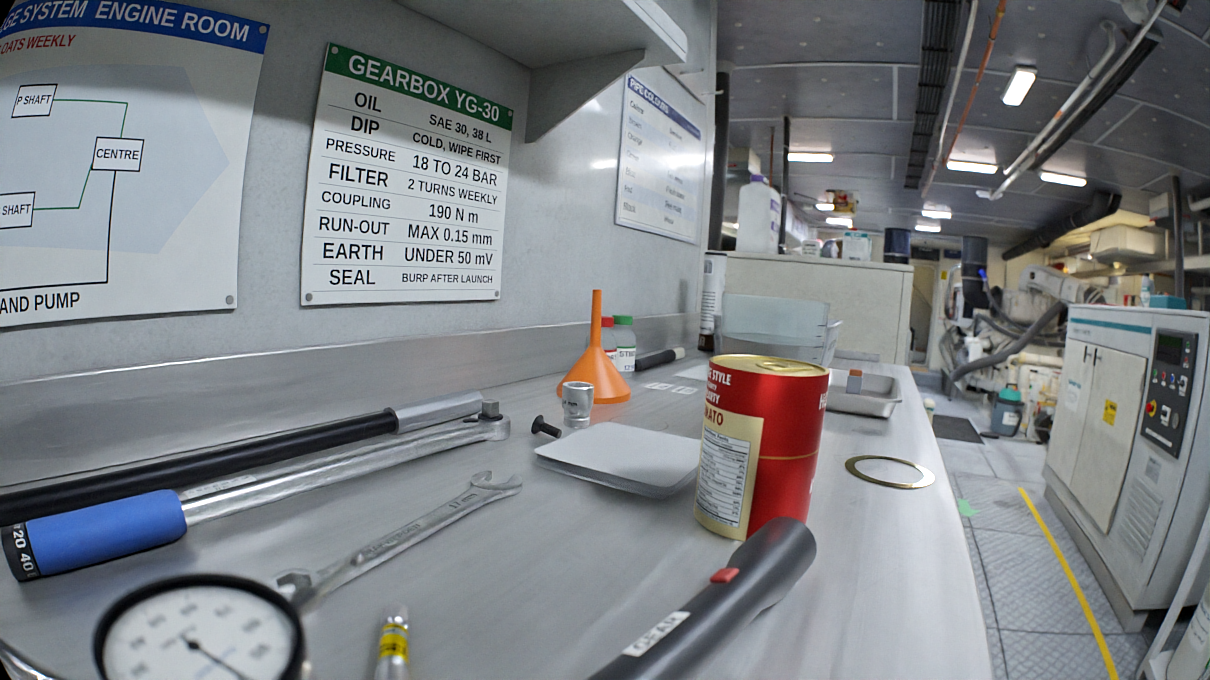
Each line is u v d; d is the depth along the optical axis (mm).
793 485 306
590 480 397
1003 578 1567
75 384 242
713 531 322
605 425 519
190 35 284
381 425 443
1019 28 1244
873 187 4397
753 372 300
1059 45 1225
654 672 159
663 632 179
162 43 262
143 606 81
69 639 101
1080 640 1061
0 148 140
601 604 238
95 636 59
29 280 200
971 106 2077
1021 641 1165
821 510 358
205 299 356
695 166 1291
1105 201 2646
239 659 80
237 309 390
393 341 542
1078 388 1981
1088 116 1656
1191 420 894
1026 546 1789
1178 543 882
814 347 488
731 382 310
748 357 372
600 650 202
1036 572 1559
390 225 529
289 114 402
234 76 336
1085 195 2920
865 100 2358
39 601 106
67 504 187
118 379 279
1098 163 2193
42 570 121
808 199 5503
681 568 277
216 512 239
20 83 137
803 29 1731
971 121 2273
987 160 2857
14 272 184
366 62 458
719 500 318
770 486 303
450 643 195
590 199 888
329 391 473
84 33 186
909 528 322
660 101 1074
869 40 1703
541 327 782
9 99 131
